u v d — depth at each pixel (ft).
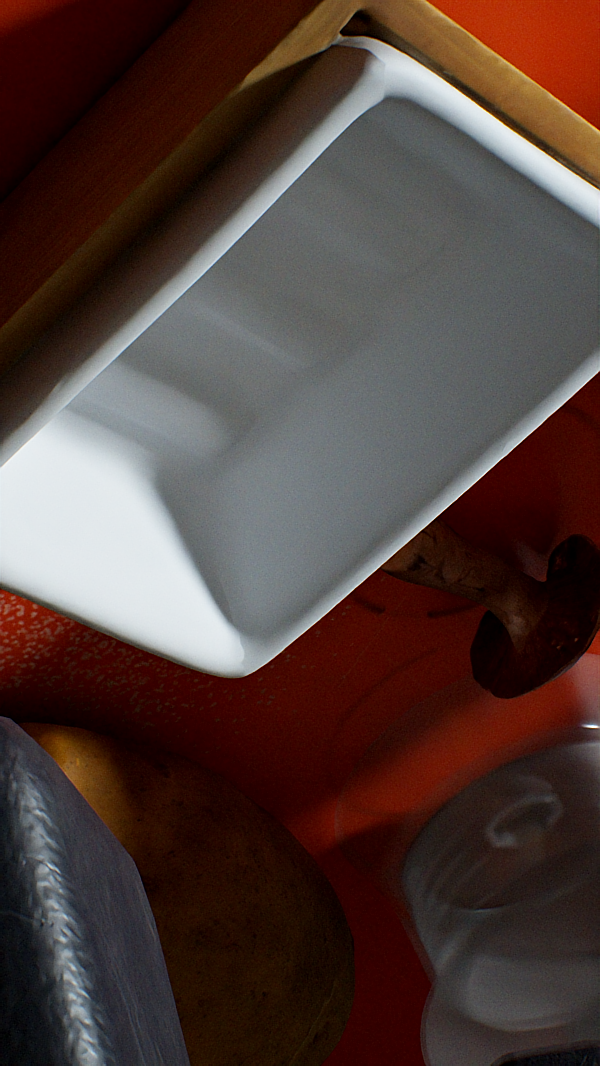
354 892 2.124
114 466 1.548
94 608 1.507
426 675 1.949
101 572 1.515
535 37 1.540
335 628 1.871
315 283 1.509
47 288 1.374
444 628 1.916
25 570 1.469
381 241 1.489
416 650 1.923
